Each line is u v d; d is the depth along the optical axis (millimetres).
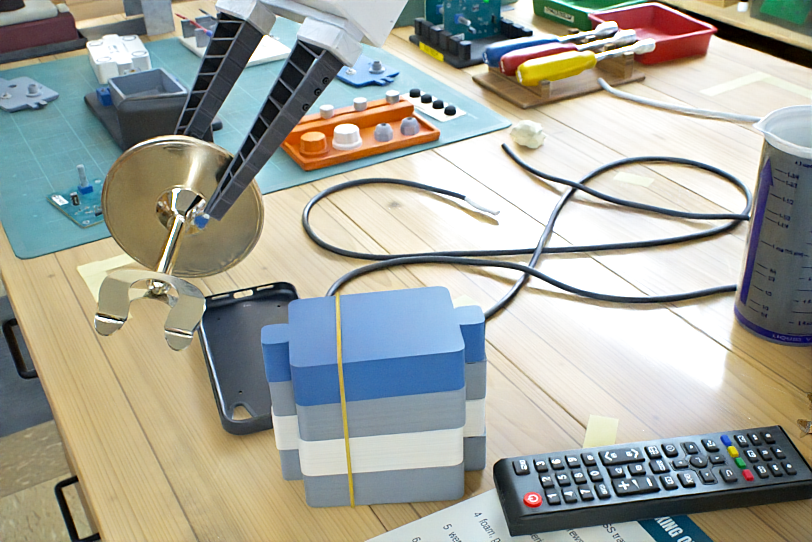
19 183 918
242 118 1037
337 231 817
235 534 527
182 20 1249
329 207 856
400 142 949
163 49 1250
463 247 786
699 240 781
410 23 1296
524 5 1364
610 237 791
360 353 492
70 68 1199
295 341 504
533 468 536
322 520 534
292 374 490
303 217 829
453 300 717
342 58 439
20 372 1135
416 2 1286
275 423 536
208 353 668
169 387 642
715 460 533
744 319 669
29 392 2084
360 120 983
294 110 443
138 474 571
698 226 801
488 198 859
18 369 1140
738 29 4013
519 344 668
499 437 587
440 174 905
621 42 1113
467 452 554
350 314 523
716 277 732
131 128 713
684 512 520
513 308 707
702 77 1094
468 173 904
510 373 640
